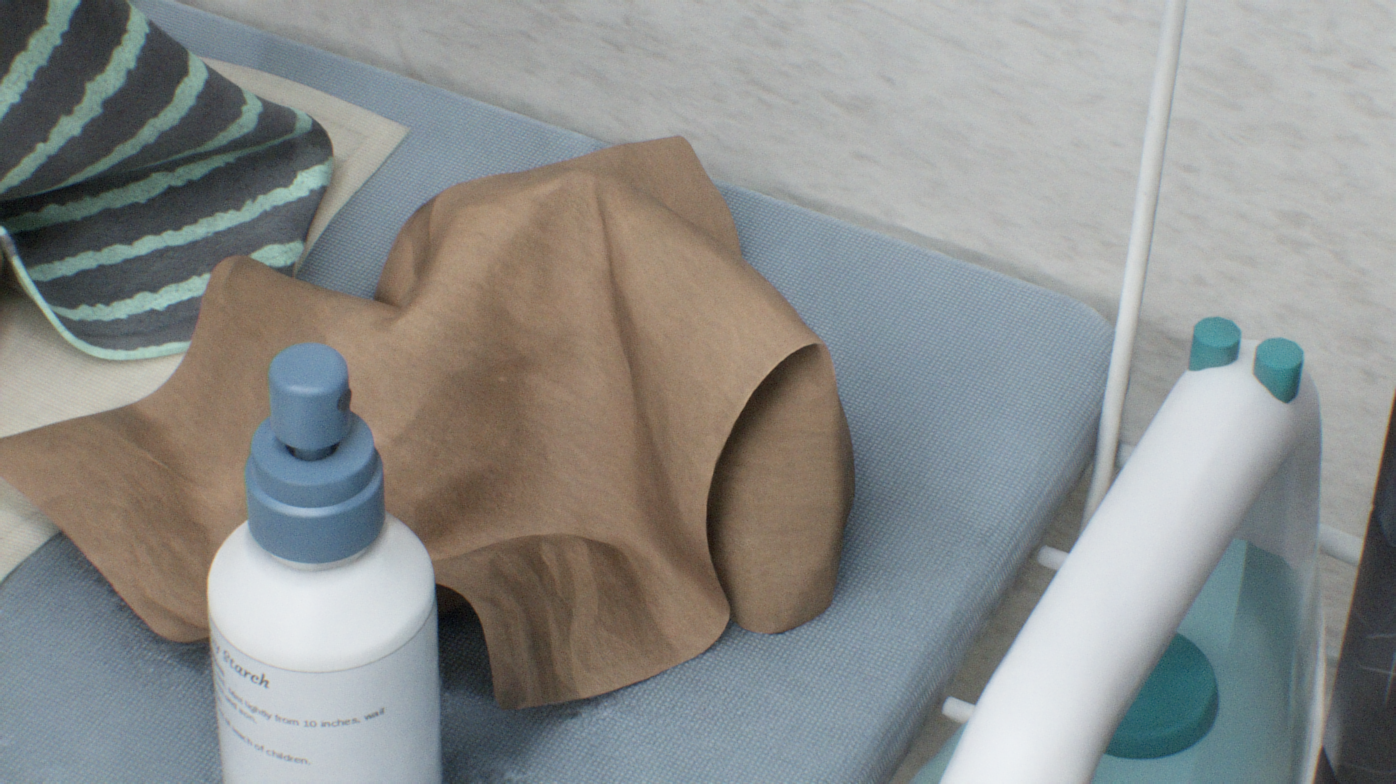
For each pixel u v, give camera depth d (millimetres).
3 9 966
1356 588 524
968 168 1112
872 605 956
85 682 925
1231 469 822
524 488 965
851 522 980
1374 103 1026
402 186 1086
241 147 1051
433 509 951
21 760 904
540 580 908
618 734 918
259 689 804
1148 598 785
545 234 958
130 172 1066
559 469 967
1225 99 1050
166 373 1016
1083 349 1037
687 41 1134
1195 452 820
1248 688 864
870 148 1126
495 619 873
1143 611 783
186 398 1001
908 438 1006
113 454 970
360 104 1116
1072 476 1010
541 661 898
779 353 896
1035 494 993
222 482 976
